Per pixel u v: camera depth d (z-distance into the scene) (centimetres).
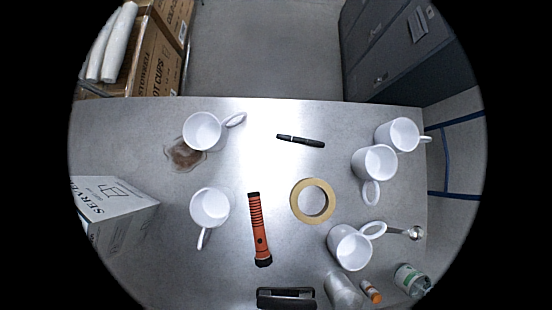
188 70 141.7
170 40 115.9
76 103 45.4
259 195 43.4
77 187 27.3
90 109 45.6
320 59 149.1
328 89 146.1
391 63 81.9
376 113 50.0
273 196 45.6
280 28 150.9
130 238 35.4
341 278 40.7
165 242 42.7
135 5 70.3
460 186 83.5
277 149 47.2
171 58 111.6
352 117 49.4
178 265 42.1
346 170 47.5
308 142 46.0
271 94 142.9
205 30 147.0
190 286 41.6
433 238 94.5
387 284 44.2
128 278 40.5
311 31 152.2
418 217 47.0
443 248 78.5
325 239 45.0
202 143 45.5
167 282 41.3
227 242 43.6
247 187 45.6
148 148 45.3
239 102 48.2
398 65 77.0
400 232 44.9
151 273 41.3
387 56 84.7
